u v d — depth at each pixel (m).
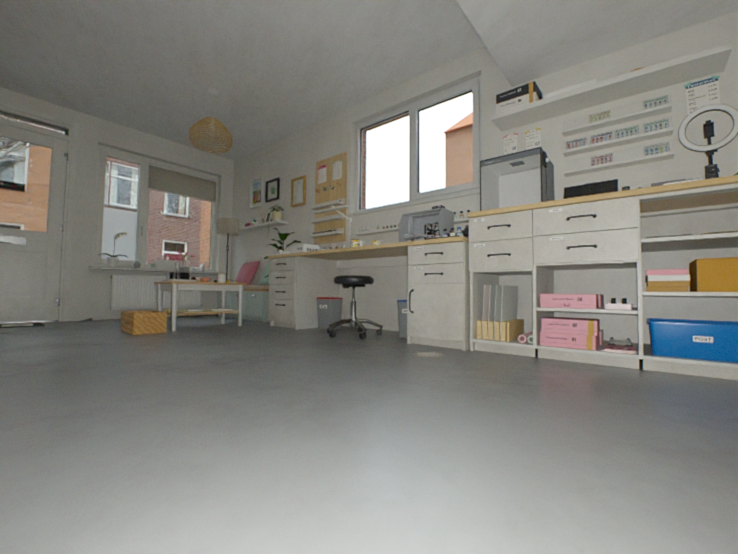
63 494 0.610
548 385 1.398
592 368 1.714
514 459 0.773
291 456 0.780
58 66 3.099
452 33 2.702
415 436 0.897
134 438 0.855
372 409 1.101
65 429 0.896
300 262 3.389
